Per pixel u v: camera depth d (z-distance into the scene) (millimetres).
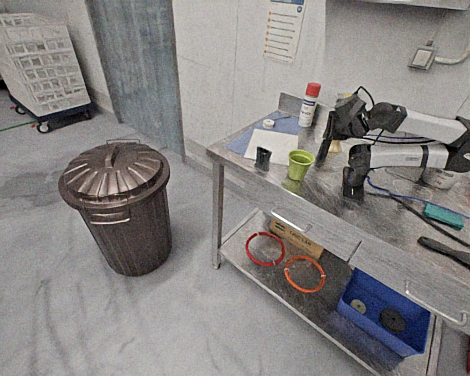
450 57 920
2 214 1853
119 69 4104
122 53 4778
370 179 933
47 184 2136
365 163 803
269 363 1221
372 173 965
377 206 819
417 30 944
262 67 1435
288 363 1226
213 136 2002
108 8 4278
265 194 953
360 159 797
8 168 2273
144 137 2839
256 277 1335
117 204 1091
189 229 1842
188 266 1606
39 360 1179
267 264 1384
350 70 1152
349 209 800
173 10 1665
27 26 2259
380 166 800
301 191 857
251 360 1227
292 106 1329
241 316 1385
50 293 1424
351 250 811
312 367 1218
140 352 1227
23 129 2826
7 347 1212
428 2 803
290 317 1395
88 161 1188
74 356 1199
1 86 3774
